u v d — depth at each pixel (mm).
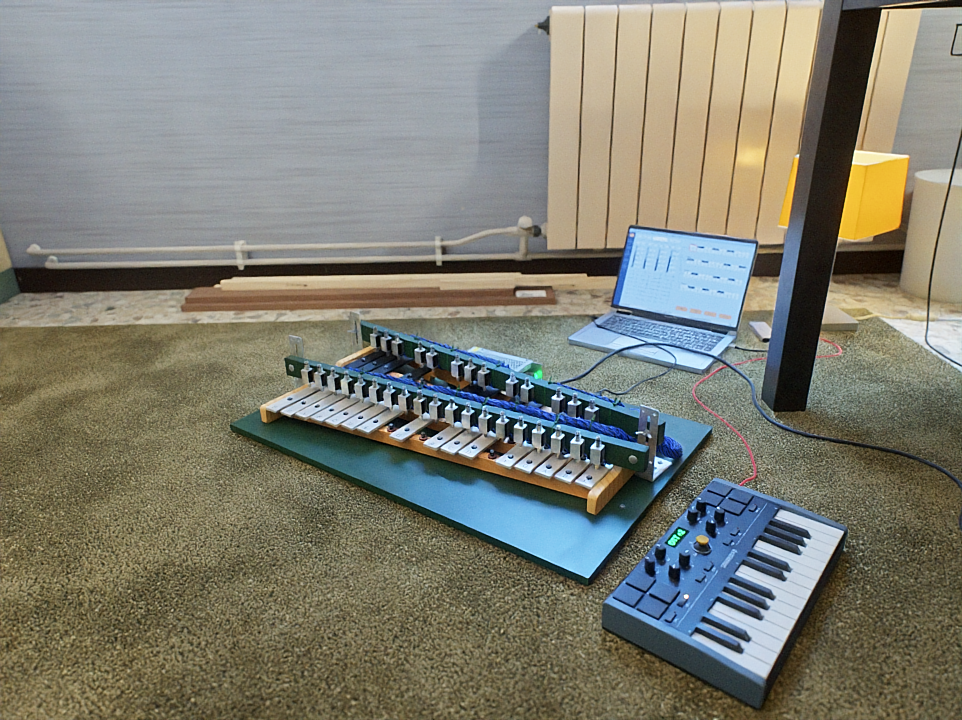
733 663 718
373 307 1882
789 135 1797
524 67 1842
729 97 1758
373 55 1827
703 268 1630
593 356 1532
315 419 1192
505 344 1604
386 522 1007
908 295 1887
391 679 756
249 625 835
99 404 1373
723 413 1285
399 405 1176
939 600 850
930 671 756
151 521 1021
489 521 978
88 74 1841
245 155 1926
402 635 815
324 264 2039
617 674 756
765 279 2041
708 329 1618
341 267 2043
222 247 1977
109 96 1863
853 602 849
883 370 1435
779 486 1068
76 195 1966
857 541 950
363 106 1877
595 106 1764
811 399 1325
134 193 1965
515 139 1914
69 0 1773
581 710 719
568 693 735
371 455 1144
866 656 774
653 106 1765
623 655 778
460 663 775
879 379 1396
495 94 1868
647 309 1699
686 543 889
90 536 995
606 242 2032
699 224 1887
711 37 1703
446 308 1872
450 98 1871
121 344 1656
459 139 1913
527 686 743
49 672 777
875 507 1019
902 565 907
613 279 1984
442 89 1862
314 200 1976
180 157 1927
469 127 1901
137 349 1619
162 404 1364
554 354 1546
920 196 1806
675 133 1818
